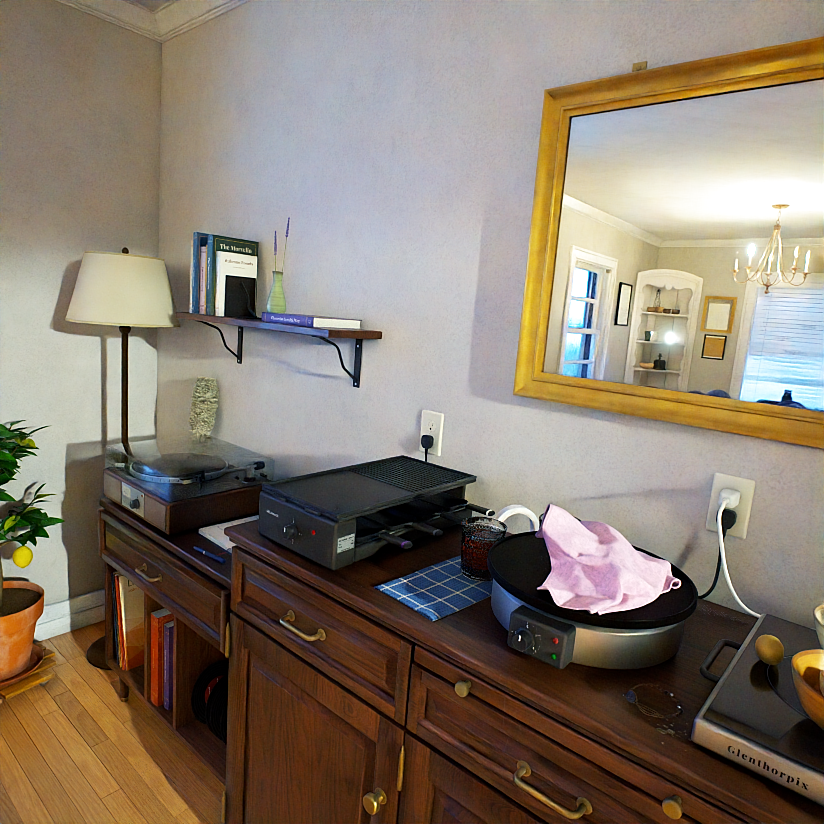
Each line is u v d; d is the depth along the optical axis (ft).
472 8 4.524
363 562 3.765
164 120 7.639
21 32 6.407
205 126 7.026
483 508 4.339
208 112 6.965
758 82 3.273
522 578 3.001
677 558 3.817
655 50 3.684
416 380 5.153
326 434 5.978
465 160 4.665
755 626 3.036
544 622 2.719
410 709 3.119
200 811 5.218
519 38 4.286
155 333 8.120
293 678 3.777
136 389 8.044
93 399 7.633
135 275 6.400
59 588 7.680
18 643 6.368
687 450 3.731
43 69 6.621
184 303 7.615
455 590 3.459
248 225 6.596
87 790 5.332
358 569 3.658
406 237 5.115
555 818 2.586
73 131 6.956
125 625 6.272
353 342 5.631
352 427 5.722
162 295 6.653
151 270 6.546
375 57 5.203
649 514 3.916
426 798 3.091
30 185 6.715
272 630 3.894
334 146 5.616
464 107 4.636
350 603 3.375
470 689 2.849
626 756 2.357
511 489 4.600
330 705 3.551
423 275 5.022
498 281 4.547
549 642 2.678
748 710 2.317
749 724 2.232
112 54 7.136
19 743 5.807
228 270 6.092
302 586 3.650
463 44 4.601
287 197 6.121
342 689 3.472
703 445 3.667
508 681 2.670
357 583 3.471
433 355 5.011
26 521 6.570
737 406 3.455
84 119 7.023
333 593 3.427
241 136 6.570
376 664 3.275
